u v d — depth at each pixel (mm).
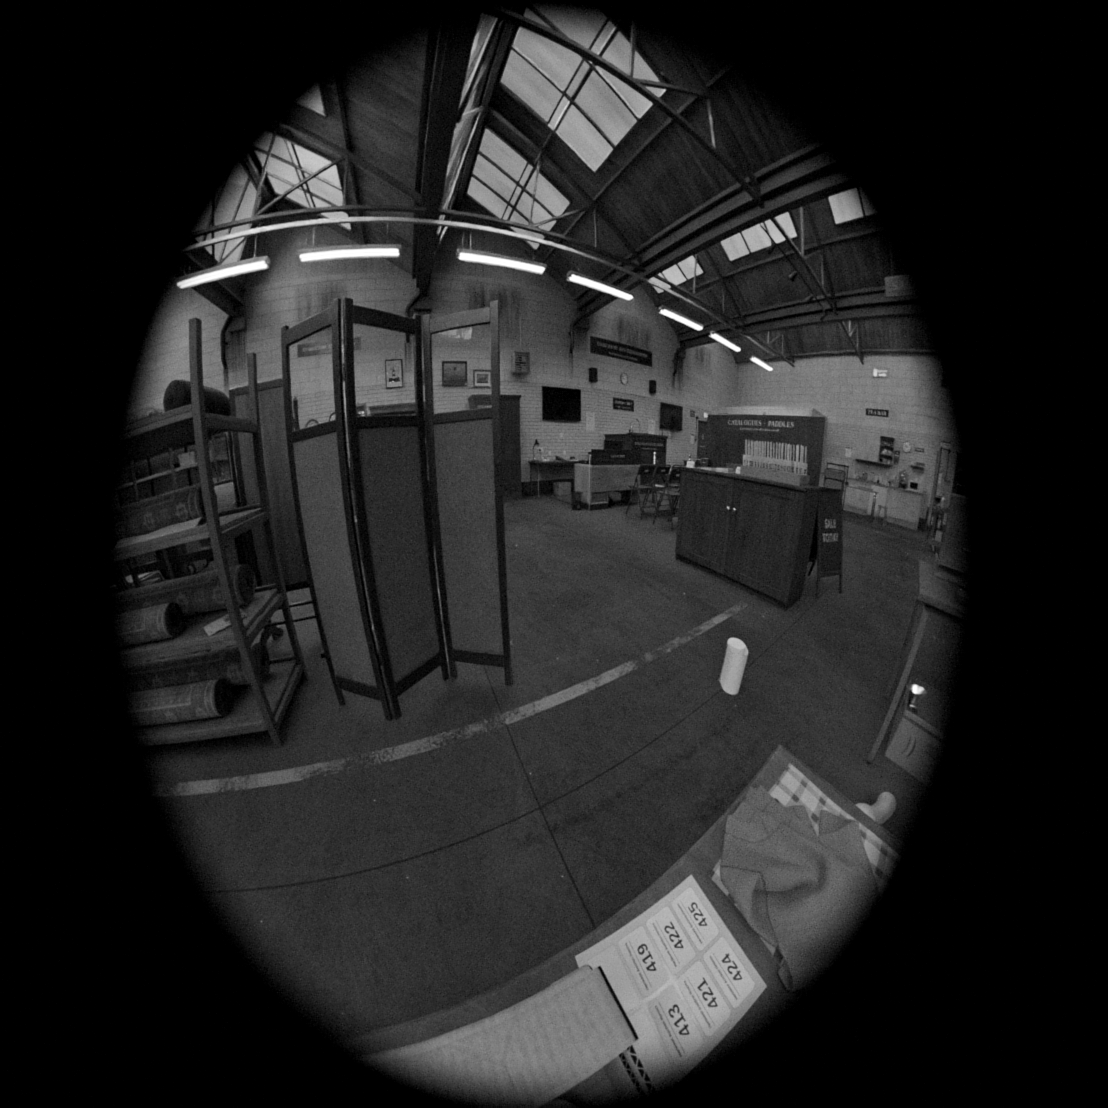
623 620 2215
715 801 937
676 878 243
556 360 7300
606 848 856
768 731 1165
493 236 5839
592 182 3896
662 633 2027
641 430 8996
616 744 1251
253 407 1125
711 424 3078
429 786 1064
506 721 1397
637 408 8748
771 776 320
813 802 266
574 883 764
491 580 1484
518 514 5711
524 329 6757
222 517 1113
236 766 925
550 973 182
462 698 1532
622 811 971
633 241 4656
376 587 1221
